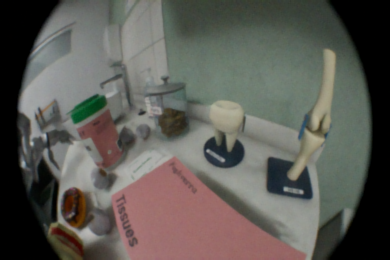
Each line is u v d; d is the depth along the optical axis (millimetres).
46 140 106
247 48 200
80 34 459
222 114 182
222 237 67
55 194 411
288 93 180
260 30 157
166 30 319
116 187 183
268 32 147
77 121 138
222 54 249
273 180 156
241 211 137
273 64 178
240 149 236
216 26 216
